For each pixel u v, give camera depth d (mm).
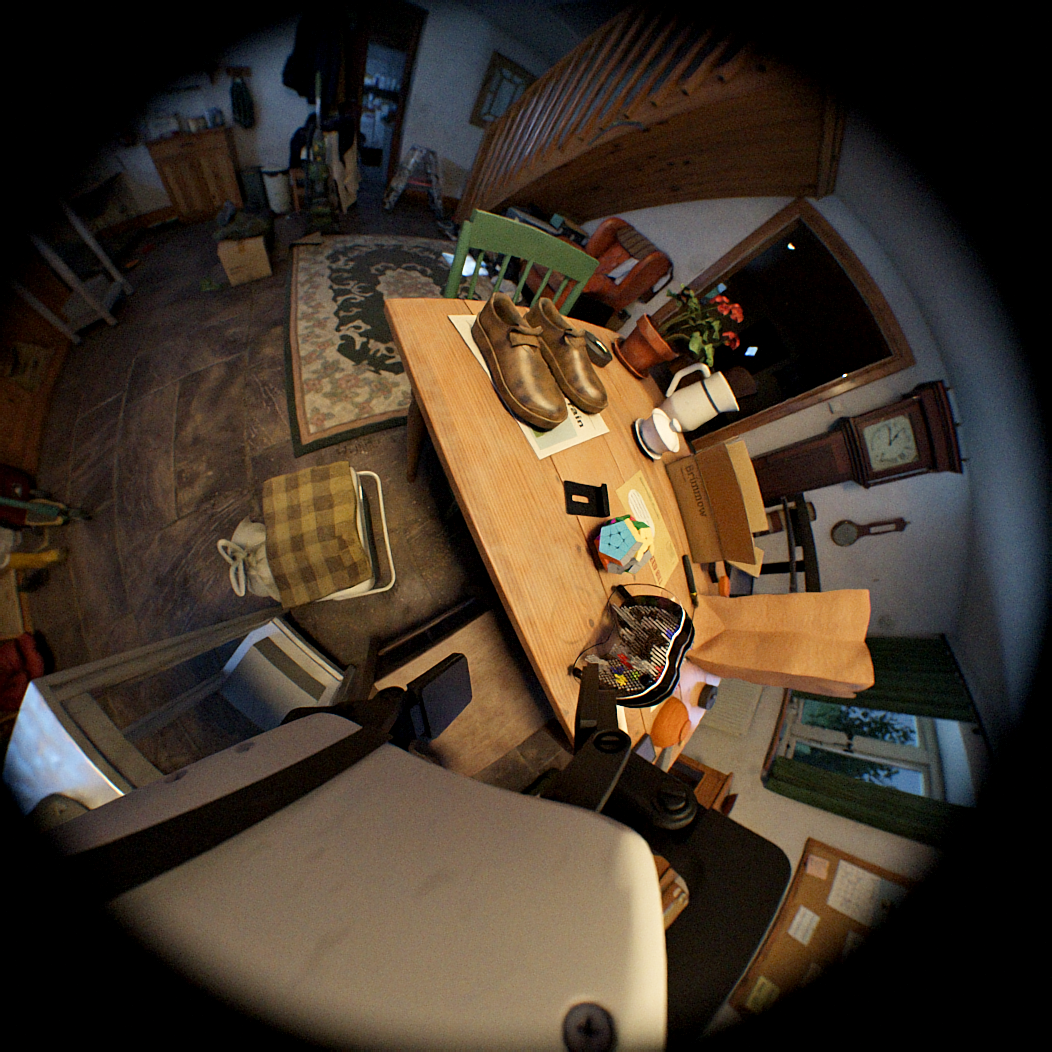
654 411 376
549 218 1238
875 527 495
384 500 902
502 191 941
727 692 1095
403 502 934
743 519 303
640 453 417
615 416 405
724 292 2356
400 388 990
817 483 763
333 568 456
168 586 427
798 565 783
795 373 1982
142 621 328
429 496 982
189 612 461
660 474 439
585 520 318
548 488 300
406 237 1205
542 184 771
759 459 1080
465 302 312
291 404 761
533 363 256
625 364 471
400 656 816
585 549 309
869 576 550
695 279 925
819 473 735
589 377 312
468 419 271
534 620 260
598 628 297
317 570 438
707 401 367
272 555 397
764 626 273
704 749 880
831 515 783
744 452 392
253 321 675
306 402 792
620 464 378
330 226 854
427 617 892
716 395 345
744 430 1205
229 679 364
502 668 524
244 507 644
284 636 544
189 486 524
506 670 527
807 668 162
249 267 557
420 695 78
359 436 887
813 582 417
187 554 494
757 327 2242
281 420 746
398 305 258
